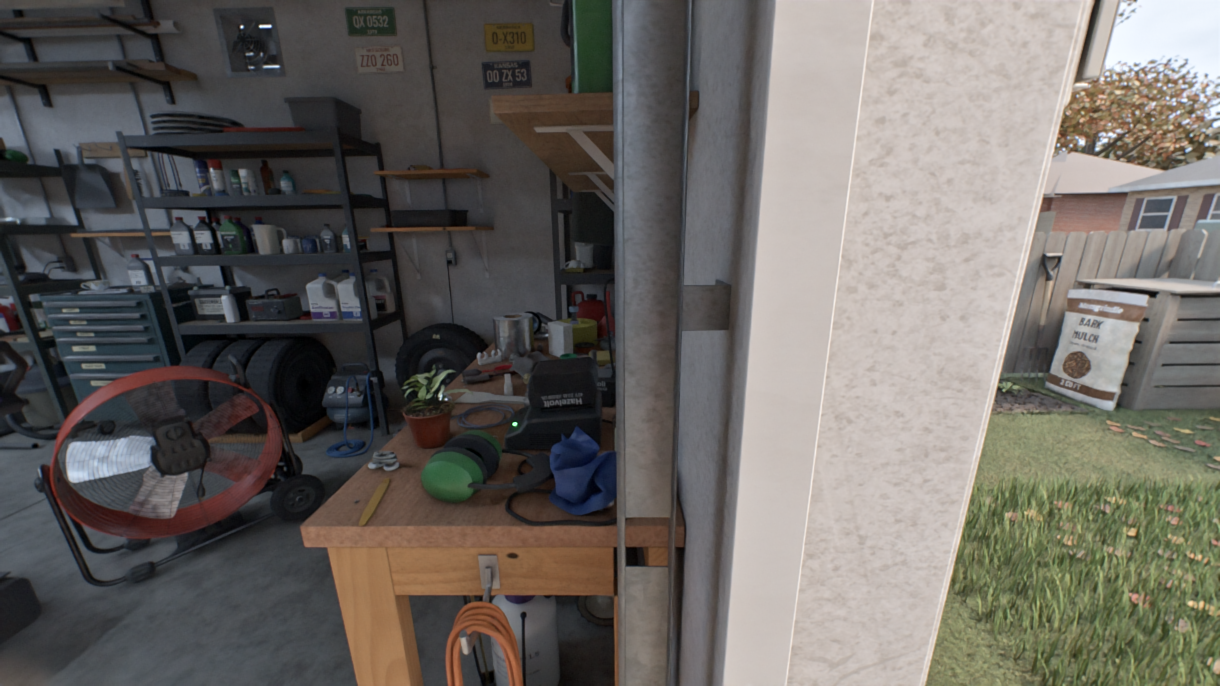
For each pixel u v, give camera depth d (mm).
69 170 2780
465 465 651
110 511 1723
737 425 329
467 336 2776
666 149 340
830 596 373
